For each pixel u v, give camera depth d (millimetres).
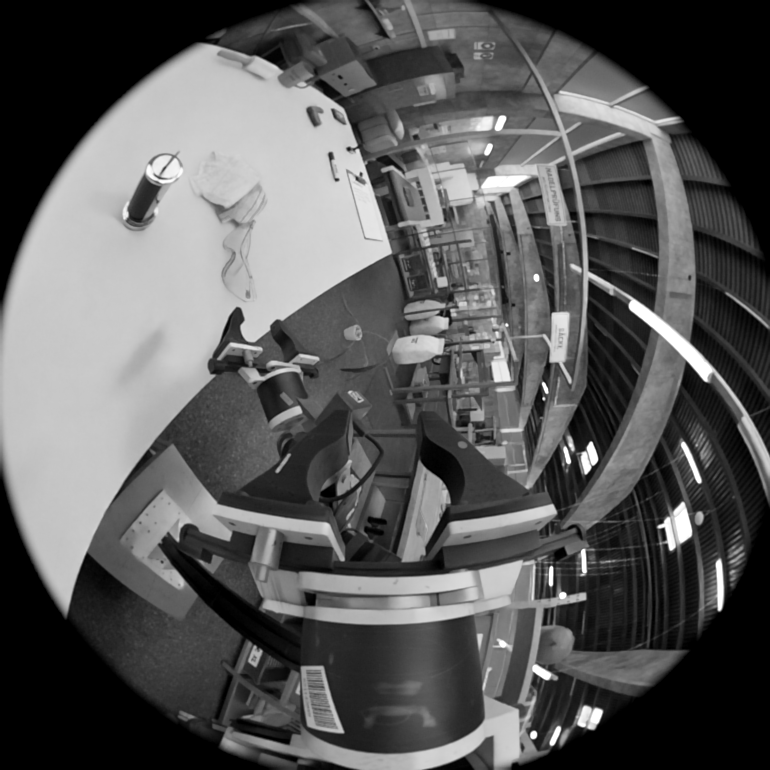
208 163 194
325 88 1228
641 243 3816
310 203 492
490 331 9616
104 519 217
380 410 3055
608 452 6392
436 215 2339
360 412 230
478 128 3368
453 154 5593
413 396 3808
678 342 874
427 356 3399
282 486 84
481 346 8808
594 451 11772
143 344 183
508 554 66
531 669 376
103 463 119
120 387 153
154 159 74
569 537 72
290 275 449
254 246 348
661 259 2448
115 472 133
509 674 515
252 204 301
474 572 54
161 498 406
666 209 1510
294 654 175
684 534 2592
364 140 2440
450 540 68
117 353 148
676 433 4014
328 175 558
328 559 65
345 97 1356
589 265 8577
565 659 4122
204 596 244
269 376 237
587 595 7031
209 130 161
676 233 1667
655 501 4903
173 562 302
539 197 10536
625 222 4121
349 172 683
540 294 18365
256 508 65
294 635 205
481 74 1114
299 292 479
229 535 593
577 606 7347
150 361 194
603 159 3064
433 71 939
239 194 260
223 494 67
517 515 67
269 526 61
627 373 7656
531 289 18382
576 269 2589
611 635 3314
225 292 304
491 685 7368
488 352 8380
